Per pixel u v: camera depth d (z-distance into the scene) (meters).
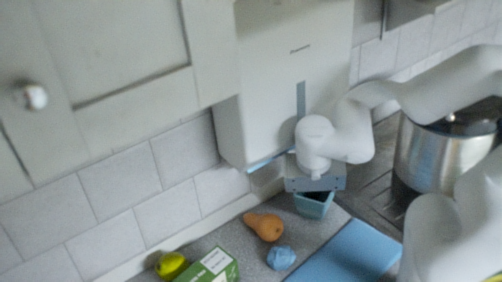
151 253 1.088
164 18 0.534
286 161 1.008
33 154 0.510
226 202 1.149
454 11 1.349
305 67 0.889
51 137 0.513
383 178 1.293
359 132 0.853
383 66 1.270
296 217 1.192
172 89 0.580
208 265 1.003
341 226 1.157
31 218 0.840
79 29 0.482
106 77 0.527
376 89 0.854
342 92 0.998
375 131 1.393
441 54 1.423
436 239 0.726
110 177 0.901
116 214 0.956
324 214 1.134
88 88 0.520
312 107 0.962
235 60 0.617
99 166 0.873
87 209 0.905
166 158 0.963
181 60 0.576
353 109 0.882
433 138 0.999
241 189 1.160
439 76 0.726
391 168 1.319
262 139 0.916
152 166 0.951
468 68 0.692
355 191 1.260
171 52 0.562
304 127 0.875
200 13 0.550
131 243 1.022
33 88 0.444
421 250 0.734
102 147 0.559
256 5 0.857
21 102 0.444
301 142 0.872
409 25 1.249
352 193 1.252
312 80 0.920
